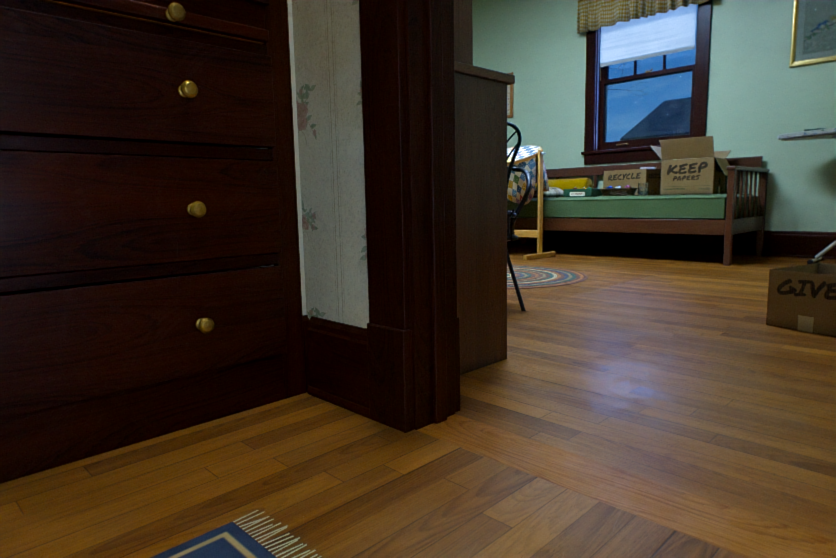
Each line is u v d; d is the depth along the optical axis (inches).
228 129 46.05
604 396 51.90
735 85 167.89
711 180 154.91
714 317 84.37
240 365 49.36
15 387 37.18
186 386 46.09
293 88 51.63
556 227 179.68
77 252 39.09
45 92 37.02
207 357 46.38
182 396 45.92
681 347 68.09
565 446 41.63
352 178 47.39
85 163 38.99
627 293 106.80
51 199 37.74
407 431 44.72
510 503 33.99
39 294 37.70
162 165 42.62
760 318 83.06
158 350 43.53
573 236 210.53
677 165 160.38
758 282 116.85
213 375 47.66
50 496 35.92
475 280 59.47
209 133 44.97
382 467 38.92
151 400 44.20
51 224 37.86
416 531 31.31
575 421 46.24
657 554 28.87
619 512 32.78
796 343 68.84
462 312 58.38
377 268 45.21
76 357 39.57
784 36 157.98
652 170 169.91
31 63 36.36
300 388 54.00
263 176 48.62
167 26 42.78
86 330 39.88
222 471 38.82
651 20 183.38
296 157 52.44
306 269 53.79
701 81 173.56
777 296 77.04
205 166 44.96
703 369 59.33
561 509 33.22
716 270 136.68
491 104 58.96
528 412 48.39
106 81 39.49
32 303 37.46
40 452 39.14
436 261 44.51
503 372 59.70
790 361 61.53
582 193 176.66
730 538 30.09
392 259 43.81
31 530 32.17
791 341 69.82
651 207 157.58
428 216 44.08
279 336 51.04
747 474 36.92
